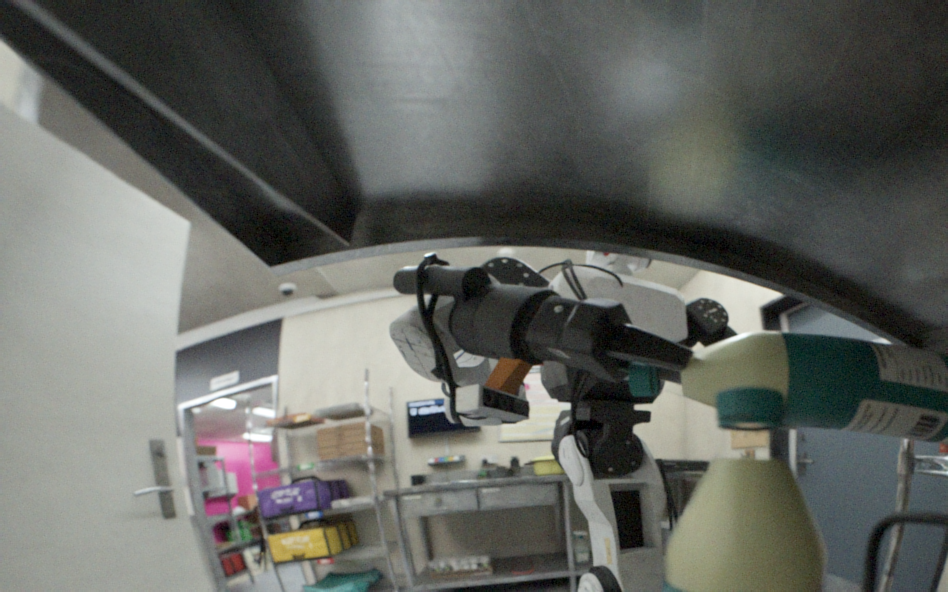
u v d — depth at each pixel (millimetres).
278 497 1490
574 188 109
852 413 177
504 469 1855
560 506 2489
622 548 668
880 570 1243
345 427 1561
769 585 128
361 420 1861
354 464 1978
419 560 2341
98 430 244
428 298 213
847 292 206
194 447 1523
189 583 541
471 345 235
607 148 74
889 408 161
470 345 235
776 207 111
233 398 2522
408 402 1868
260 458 5392
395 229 120
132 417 314
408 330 215
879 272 156
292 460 1814
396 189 84
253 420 3633
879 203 79
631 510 661
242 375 1420
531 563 2260
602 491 588
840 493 1410
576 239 150
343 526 1915
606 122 56
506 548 2487
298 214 77
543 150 74
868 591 122
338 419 1705
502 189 104
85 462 232
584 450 617
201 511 1694
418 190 90
